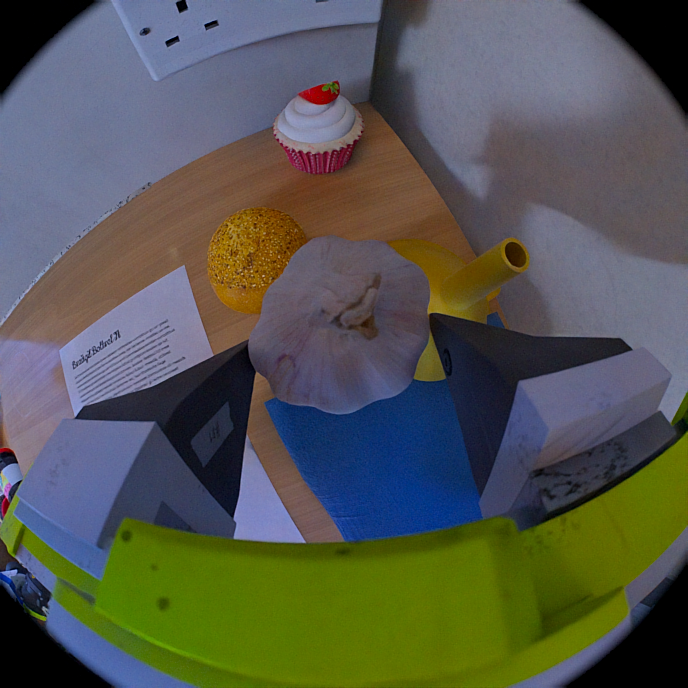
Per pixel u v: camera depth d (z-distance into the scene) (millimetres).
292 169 217
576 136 97
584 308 158
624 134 64
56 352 197
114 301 203
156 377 197
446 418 173
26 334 197
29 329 198
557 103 93
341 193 215
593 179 104
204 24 79
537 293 207
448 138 214
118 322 201
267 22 88
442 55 145
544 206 157
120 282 205
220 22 76
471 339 66
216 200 213
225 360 83
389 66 211
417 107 223
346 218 213
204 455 60
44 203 139
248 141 220
